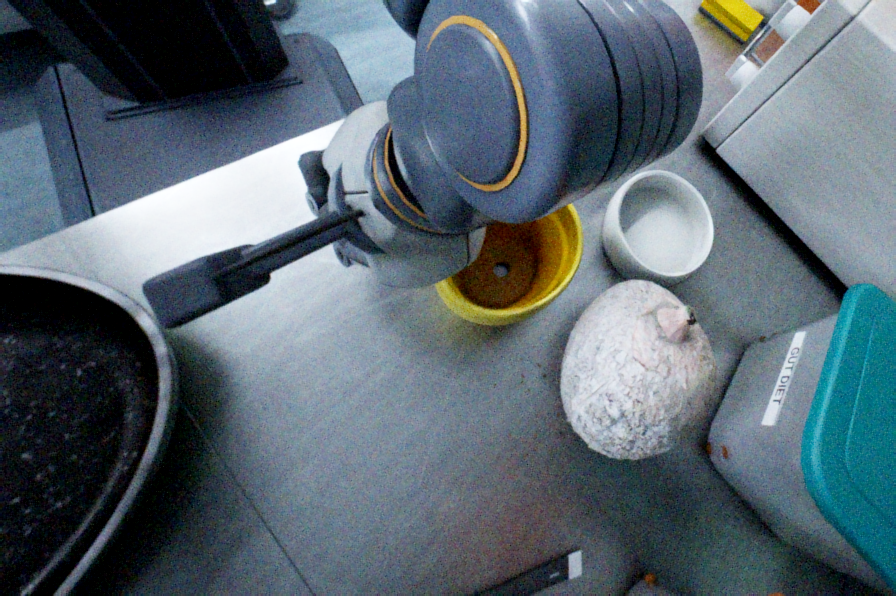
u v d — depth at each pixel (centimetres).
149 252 26.4
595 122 8.6
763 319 44.3
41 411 21.2
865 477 22.6
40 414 21.2
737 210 51.3
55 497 20.1
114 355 23.2
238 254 13.9
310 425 25.5
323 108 93.7
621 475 31.2
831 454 22.6
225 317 26.4
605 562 28.1
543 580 25.9
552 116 8.0
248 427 24.3
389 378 28.3
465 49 8.6
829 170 44.2
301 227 15.4
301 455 24.6
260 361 26.0
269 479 23.6
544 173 8.4
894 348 28.7
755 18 74.3
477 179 9.5
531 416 30.7
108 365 23.0
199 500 22.2
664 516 31.0
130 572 20.2
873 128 39.0
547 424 30.8
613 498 30.2
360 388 27.4
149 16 67.4
